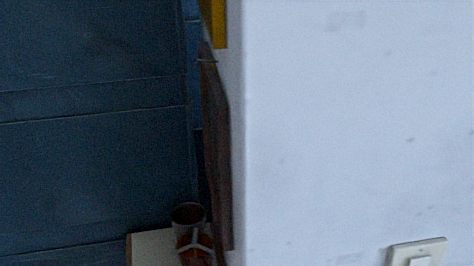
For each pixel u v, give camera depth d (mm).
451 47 505
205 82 744
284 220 598
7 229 880
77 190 861
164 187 893
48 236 911
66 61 729
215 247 898
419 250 662
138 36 728
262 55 470
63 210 880
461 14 486
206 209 1420
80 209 886
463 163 602
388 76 510
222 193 646
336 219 614
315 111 517
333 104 517
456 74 526
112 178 861
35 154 806
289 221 600
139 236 912
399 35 486
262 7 443
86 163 834
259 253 622
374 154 566
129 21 713
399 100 530
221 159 615
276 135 525
